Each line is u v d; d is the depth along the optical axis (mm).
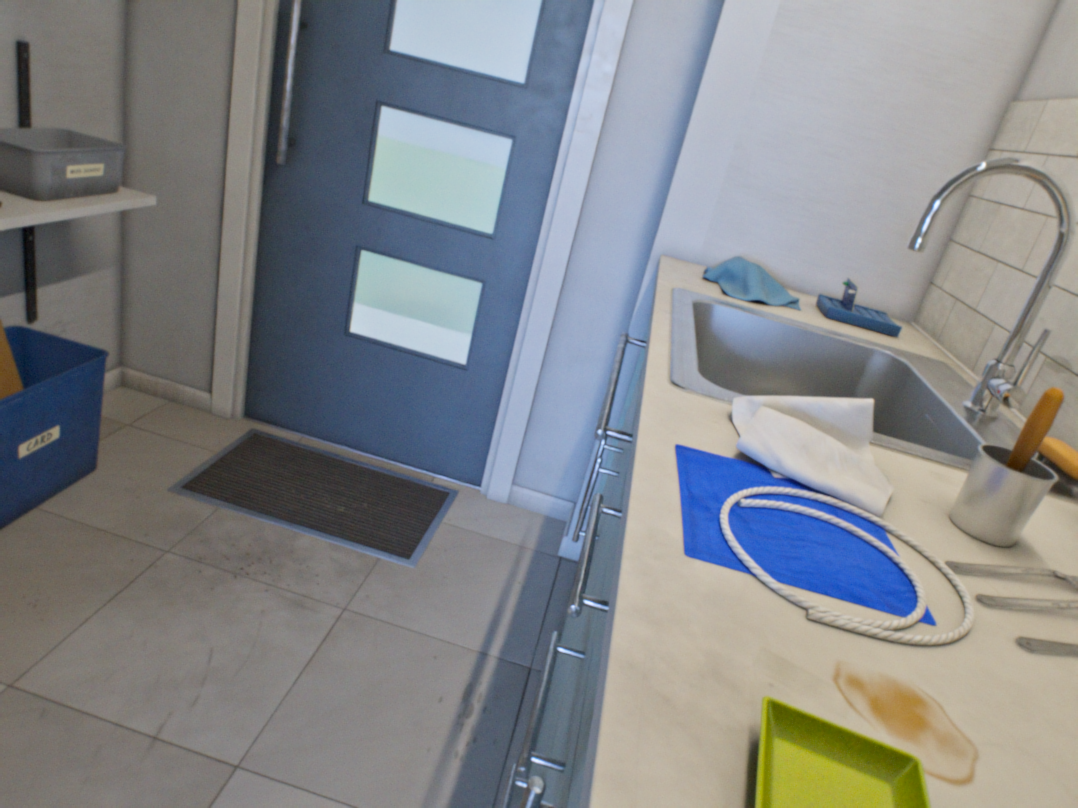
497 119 1889
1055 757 430
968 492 691
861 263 1654
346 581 1759
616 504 1045
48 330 1987
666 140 1818
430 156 1969
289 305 2180
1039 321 1162
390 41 1872
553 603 1869
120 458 1990
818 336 1350
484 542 2042
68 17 1755
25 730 1217
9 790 1121
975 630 539
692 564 532
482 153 1943
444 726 1440
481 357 2135
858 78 1523
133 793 1168
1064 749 438
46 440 1682
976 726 439
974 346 1354
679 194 1669
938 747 415
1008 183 1398
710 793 350
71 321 2064
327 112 1956
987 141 1523
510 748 1429
